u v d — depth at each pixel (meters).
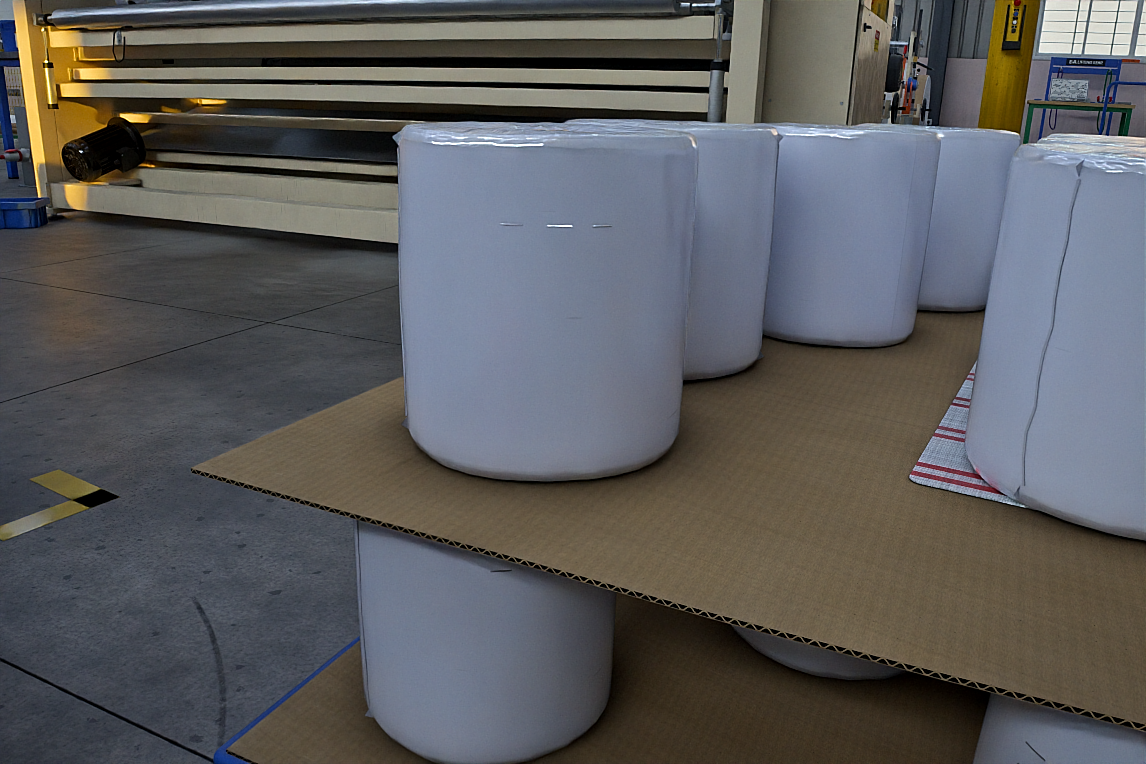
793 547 0.488
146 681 0.932
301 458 0.585
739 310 0.759
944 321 1.015
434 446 0.571
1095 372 0.485
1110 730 0.413
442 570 0.564
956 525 0.518
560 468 0.547
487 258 0.510
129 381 1.889
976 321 1.019
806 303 0.877
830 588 0.447
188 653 0.983
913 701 0.701
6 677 0.926
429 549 0.561
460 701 0.593
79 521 1.272
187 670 0.954
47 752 0.823
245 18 3.366
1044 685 0.372
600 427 0.545
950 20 12.663
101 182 4.100
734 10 2.584
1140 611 0.429
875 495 0.555
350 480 0.554
